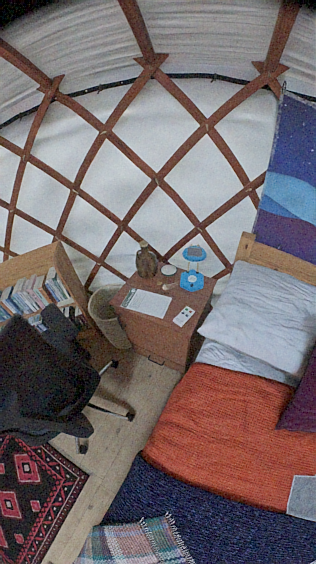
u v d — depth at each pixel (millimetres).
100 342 1441
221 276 1145
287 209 622
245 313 618
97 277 1305
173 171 700
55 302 1067
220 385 657
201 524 385
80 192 735
